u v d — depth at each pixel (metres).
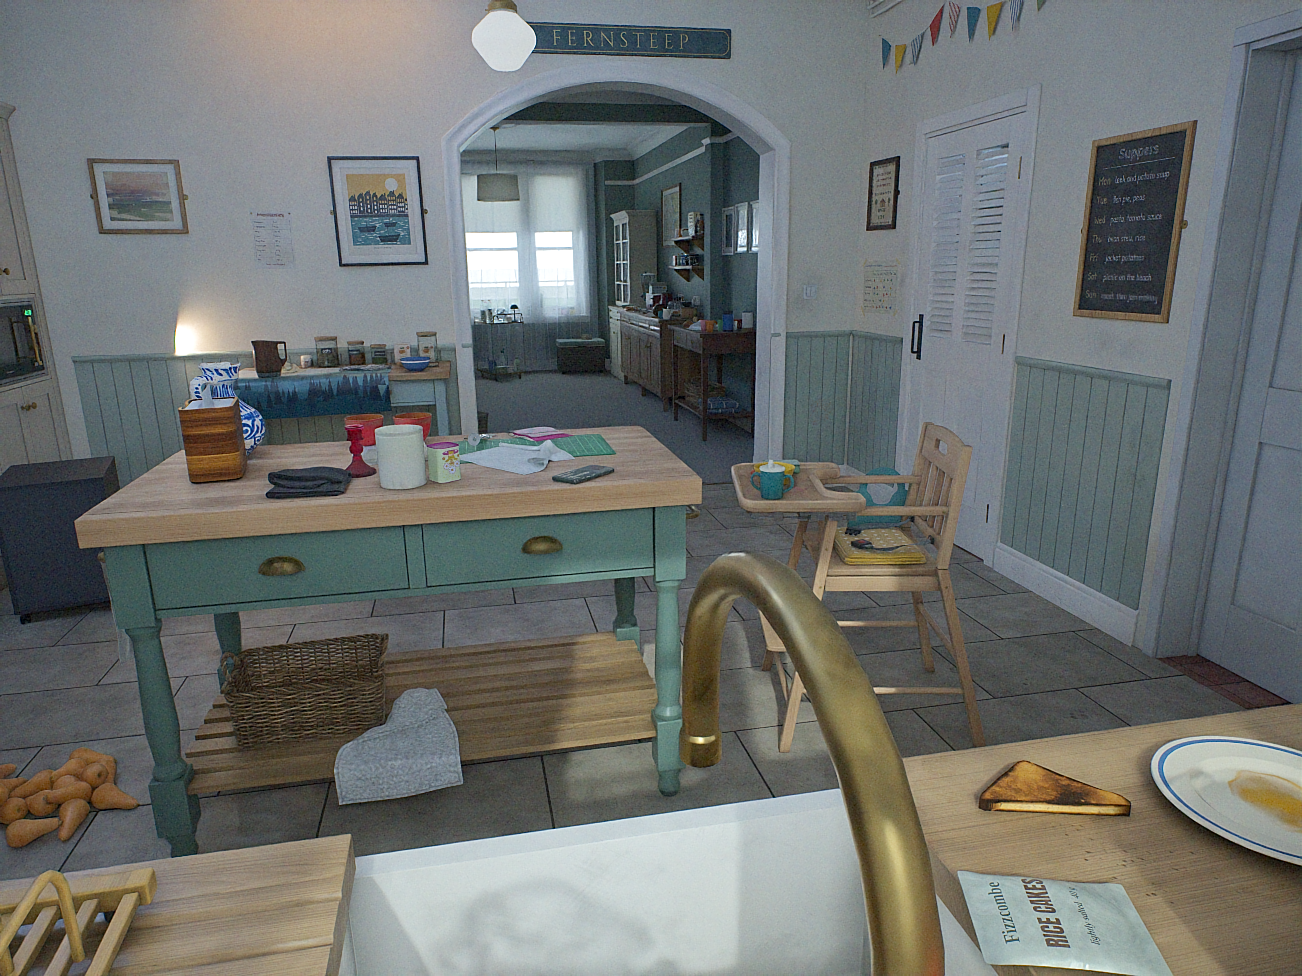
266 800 2.369
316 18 4.339
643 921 0.880
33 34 4.121
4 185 4.125
